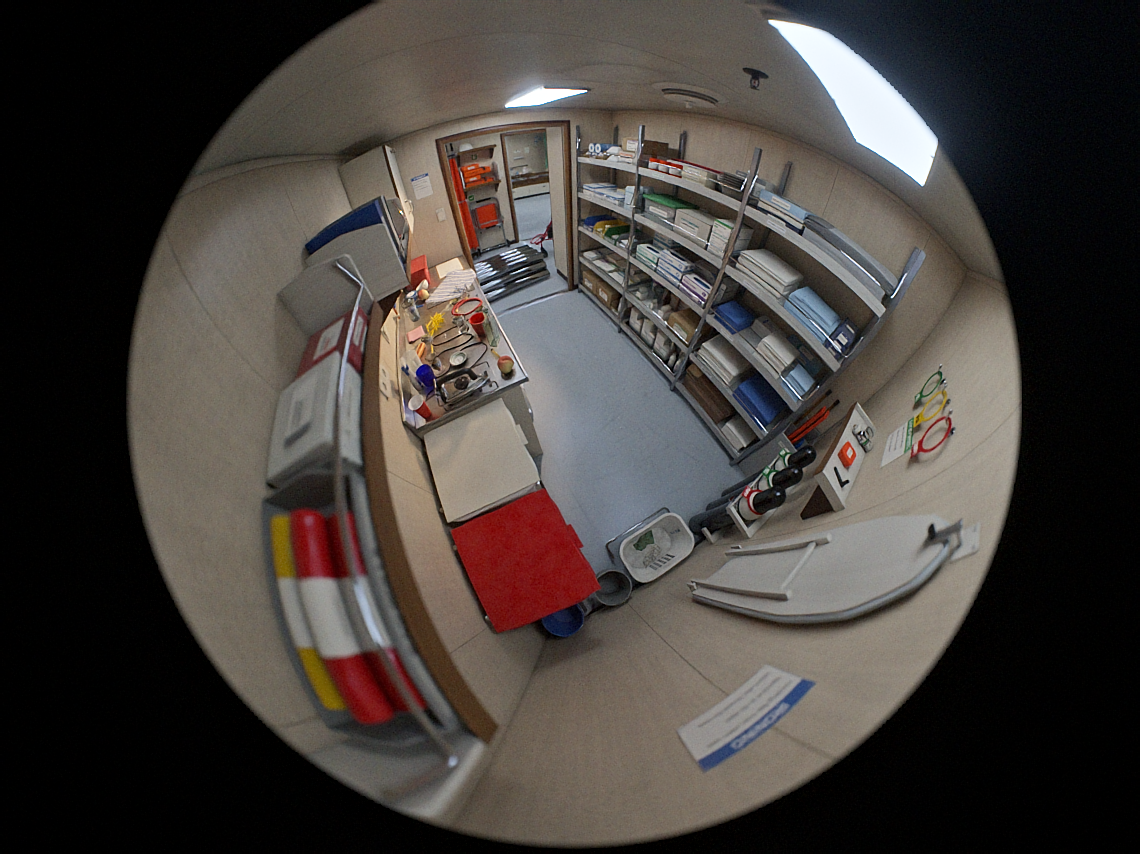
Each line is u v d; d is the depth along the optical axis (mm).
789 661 176
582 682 489
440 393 1090
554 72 409
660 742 142
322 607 120
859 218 504
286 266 337
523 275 3076
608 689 403
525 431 1577
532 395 2260
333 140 328
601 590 1416
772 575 466
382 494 293
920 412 280
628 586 1238
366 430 323
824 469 558
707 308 1464
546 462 1930
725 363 1577
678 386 2130
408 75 172
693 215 1219
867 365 833
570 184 1956
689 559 1298
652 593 1099
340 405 271
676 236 1376
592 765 118
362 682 86
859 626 111
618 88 618
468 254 2094
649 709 257
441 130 1047
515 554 819
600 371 2388
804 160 573
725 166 1047
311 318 424
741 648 311
